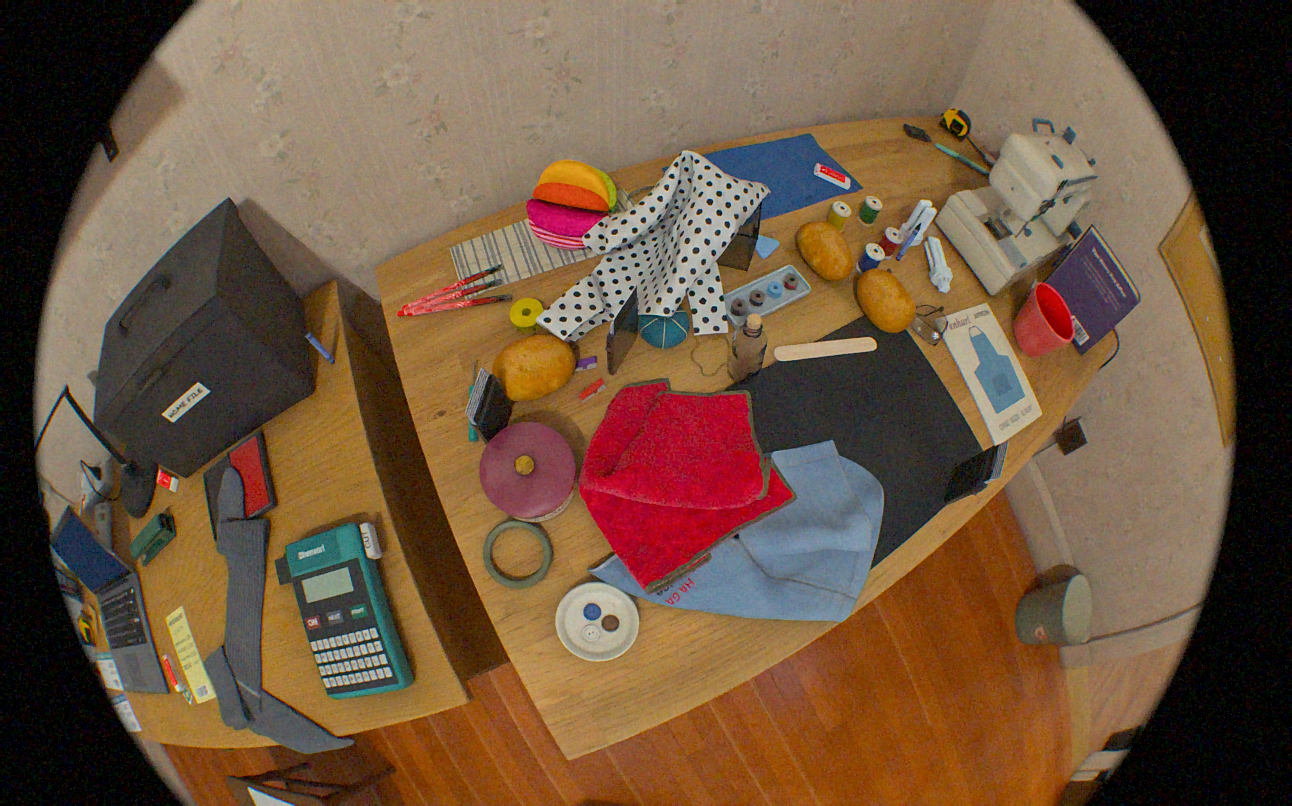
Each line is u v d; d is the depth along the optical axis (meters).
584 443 0.573
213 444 0.505
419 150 0.561
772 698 1.105
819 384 0.603
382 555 0.502
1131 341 0.663
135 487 0.476
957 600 1.186
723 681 0.478
